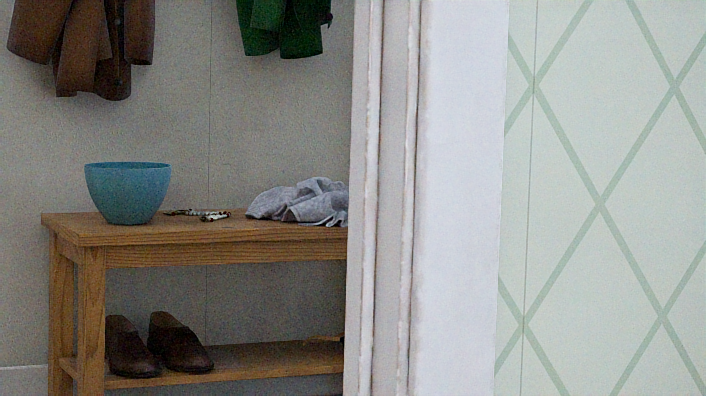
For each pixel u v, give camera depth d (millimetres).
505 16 1168
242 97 3550
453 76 1155
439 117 1155
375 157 1202
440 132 1156
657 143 1257
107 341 3340
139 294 3503
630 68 1238
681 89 1260
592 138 1231
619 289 1258
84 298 3106
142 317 3513
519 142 1204
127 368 3192
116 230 3136
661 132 1257
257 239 3228
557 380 1244
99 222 3247
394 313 1185
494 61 1168
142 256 3152
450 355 1182
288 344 3570
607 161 1239
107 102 3421
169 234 3148
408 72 1157
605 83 1230
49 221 3295
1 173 3344
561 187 1224
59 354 3361
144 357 3213
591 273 1245
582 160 1229
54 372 3361
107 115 3425
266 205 3401
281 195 3383
